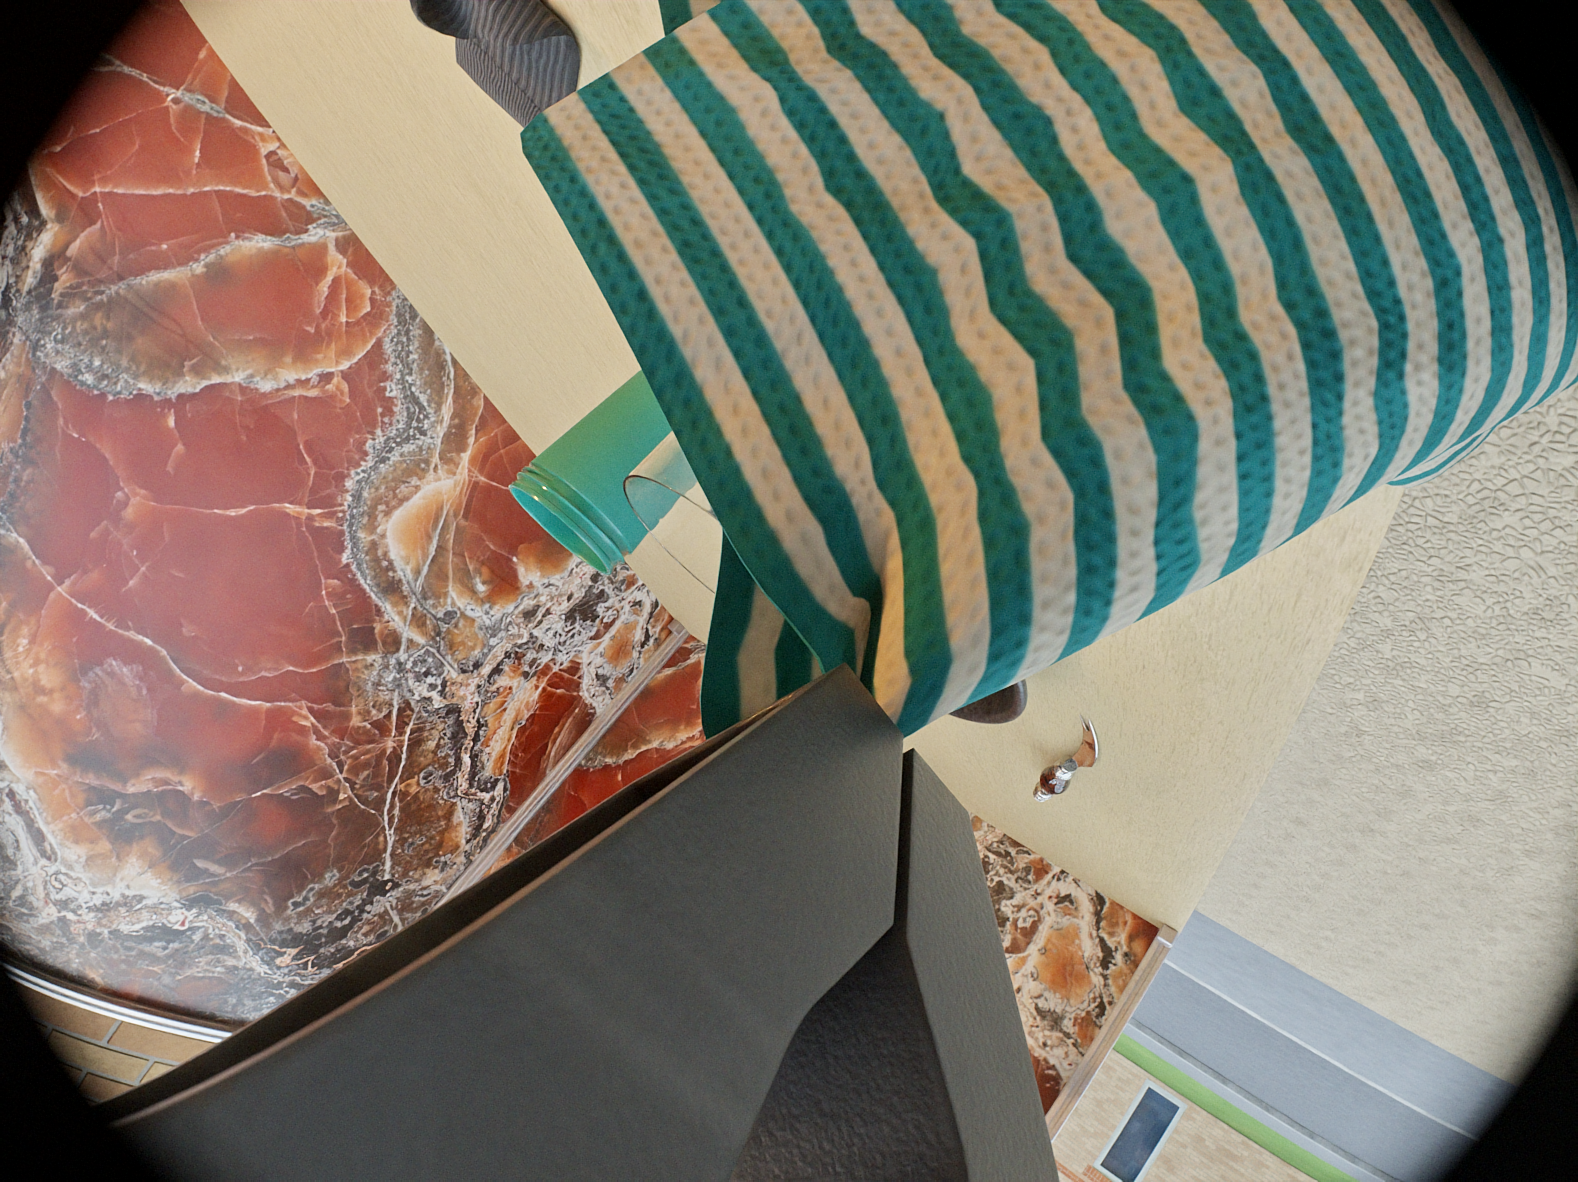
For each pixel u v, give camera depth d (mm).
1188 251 66
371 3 358
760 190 74
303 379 725
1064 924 866
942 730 758
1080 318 67
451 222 531
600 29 279
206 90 560
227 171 602
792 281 73
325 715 879
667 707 1221
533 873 55
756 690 78
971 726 686
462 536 929
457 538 925
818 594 70
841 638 70
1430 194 65
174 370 634
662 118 76
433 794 1044
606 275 74
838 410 71
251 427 705
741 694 77
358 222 672
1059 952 851
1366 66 65
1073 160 68
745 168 75
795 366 72
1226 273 65
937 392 70
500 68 332
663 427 413
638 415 410
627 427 407
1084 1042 790
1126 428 65
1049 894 890
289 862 910
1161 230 66
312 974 994
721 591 79
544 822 1170
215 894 845
